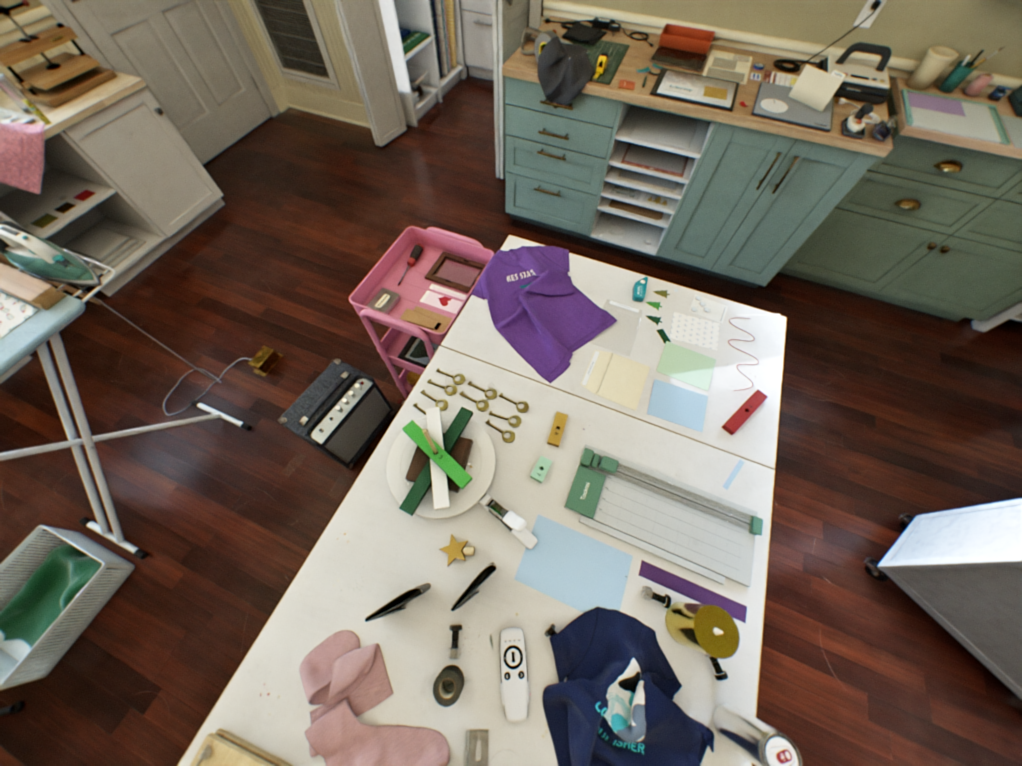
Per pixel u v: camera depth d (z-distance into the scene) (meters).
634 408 0.938
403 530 0.796
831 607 1.473
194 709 1.306
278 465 1.729
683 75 1.707
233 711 0.650
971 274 1.903
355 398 1.512
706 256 2.163
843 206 1.876
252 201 2.651
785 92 1.633
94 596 1.403
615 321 1.066
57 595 1.448
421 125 3.155
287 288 2.256
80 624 1.392
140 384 1.929
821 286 2.303
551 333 1.013
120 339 2.065
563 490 0.839
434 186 2.752
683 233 2.112
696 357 1.012
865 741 1.281
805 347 2.079
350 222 2.552
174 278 2.288
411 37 2.884
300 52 2.869
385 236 2.487
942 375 1.998
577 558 0.772
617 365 0.997
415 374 1.697
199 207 2.434
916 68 1.655
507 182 2.285
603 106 1.749
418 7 2.813
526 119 1.935
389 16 2.541
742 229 1.957
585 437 0.901
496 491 0.837
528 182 2.228
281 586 1.491
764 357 1.019
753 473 0.862
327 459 1.745
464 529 0.798
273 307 2.184
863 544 1.586
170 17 2.389
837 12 1.678
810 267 2.189
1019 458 1.777
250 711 0.650
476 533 0.794
